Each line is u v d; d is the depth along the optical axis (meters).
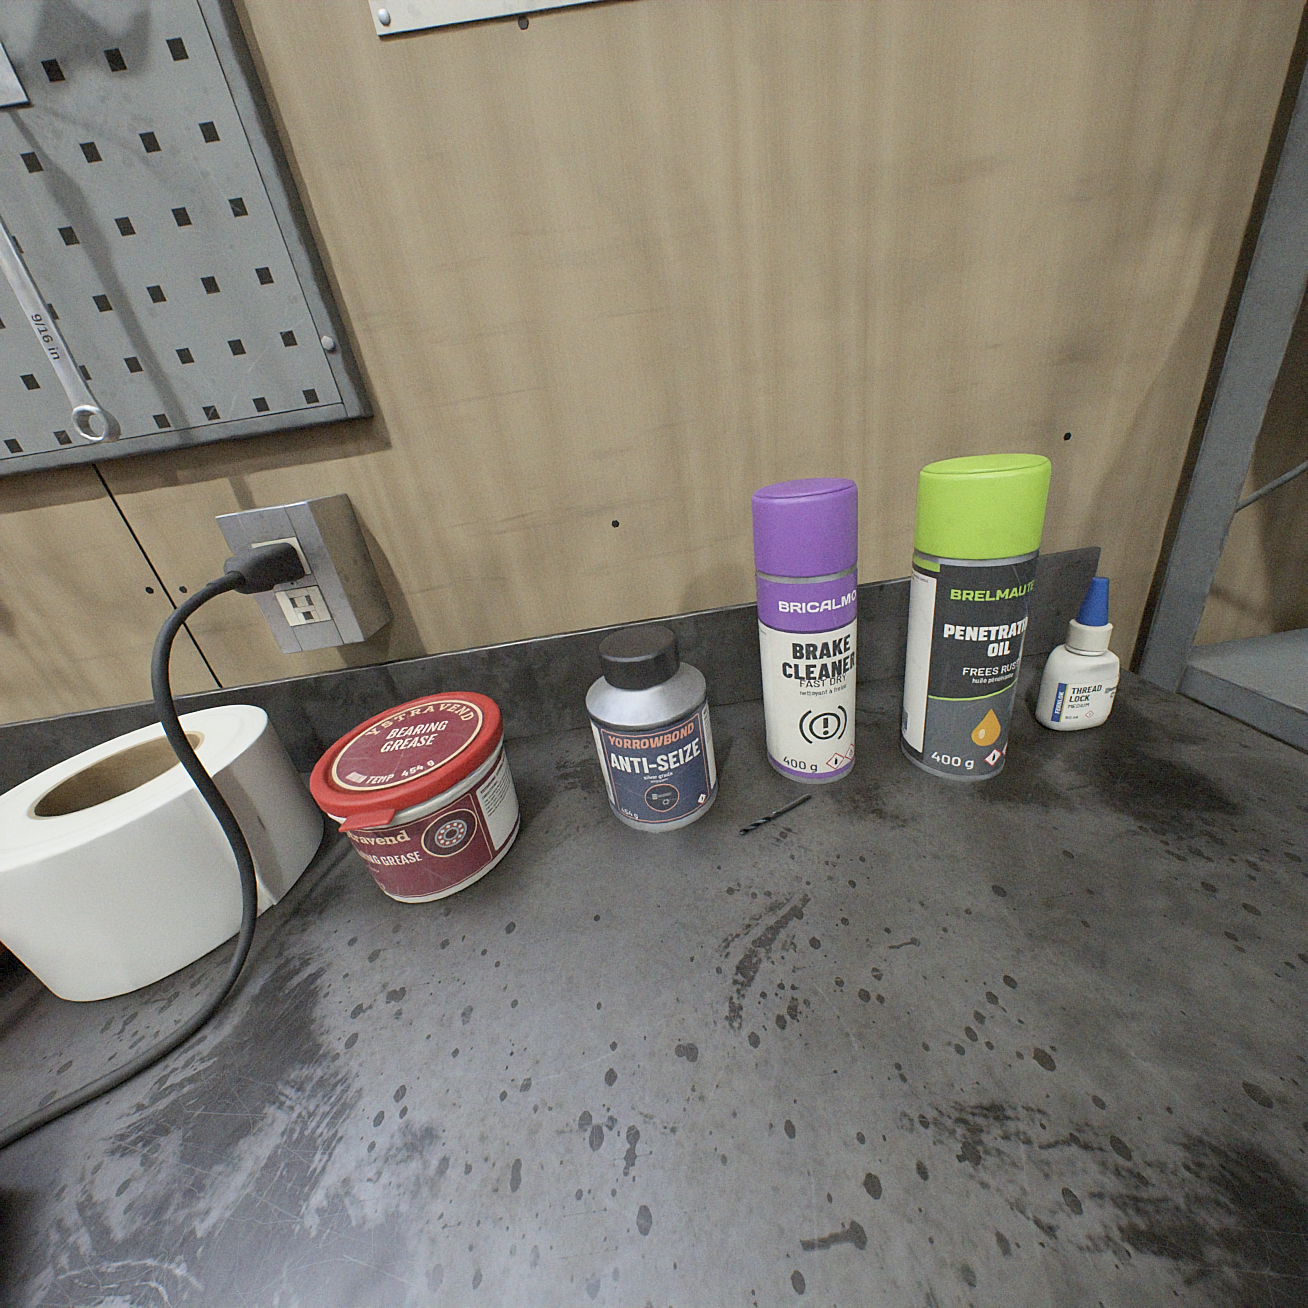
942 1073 0.190
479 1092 0.208
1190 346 0.388
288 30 0.292
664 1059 0.208
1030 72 0.319
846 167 0.332
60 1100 0.224
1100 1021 0.198
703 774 0.326
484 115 0.312
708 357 0.372
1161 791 0.294
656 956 0.249
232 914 0.298
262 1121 0.210
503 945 0.268
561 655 0.426
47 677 0.441
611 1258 0.160
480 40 0.299
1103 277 0.366
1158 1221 0.151
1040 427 0.406
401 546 0.414
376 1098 0.211
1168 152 0.339
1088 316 0.376
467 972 0.257
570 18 0.297
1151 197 0.349
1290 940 0.213
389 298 0.346
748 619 0.423
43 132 0.289
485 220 0.332
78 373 0.295
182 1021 0.256
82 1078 0.237
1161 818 0.278
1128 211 0.351
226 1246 0.177
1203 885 0.240
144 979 0.276
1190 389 0.401
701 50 0.306
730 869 0.290
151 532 0.398
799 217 0.342
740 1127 0.185
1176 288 0.372
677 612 0.451
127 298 0.322
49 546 0.398
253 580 0.318
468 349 0.361
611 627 0.419
